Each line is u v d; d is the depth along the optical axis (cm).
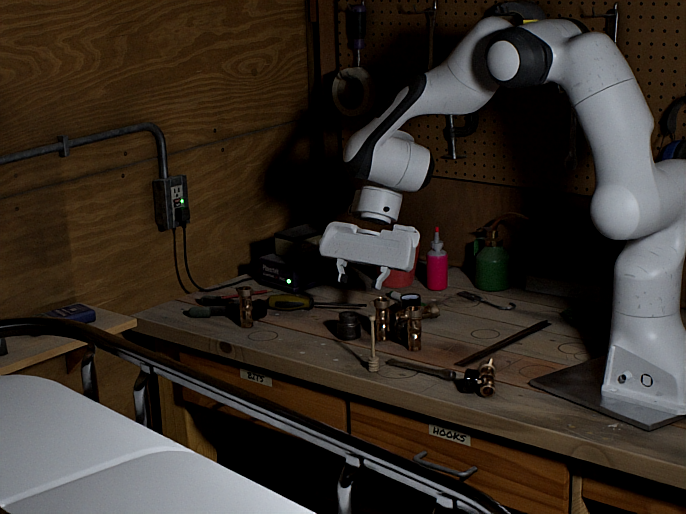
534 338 256.5
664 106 253.4
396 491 368.9
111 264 290.5
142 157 290.2
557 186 276.0
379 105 304.5
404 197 309.8
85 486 150.3
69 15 268.3
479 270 286.0
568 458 217.5
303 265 293.6
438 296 285.6
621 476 212.0
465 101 236.8
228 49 301.7
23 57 262.5
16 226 270.1
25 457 159.3
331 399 253.4
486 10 276.1
